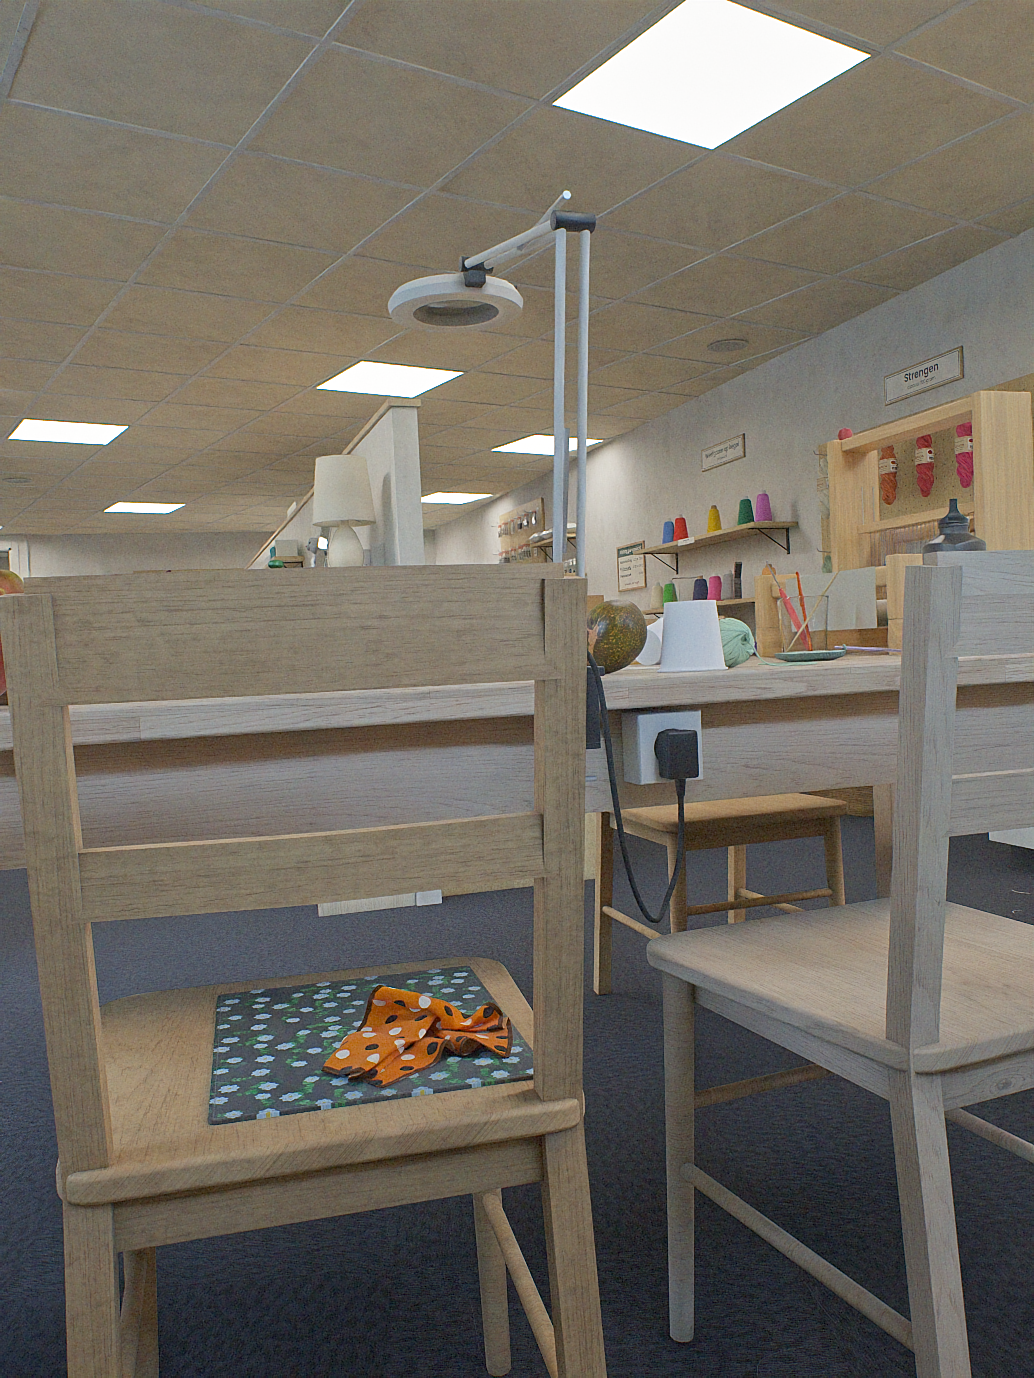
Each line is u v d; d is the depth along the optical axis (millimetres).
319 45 2633
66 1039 714
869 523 1874
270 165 3269
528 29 2618
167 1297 1367
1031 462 1597
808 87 2940
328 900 728
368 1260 1429
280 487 9284
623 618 1177
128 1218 748
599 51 2730
